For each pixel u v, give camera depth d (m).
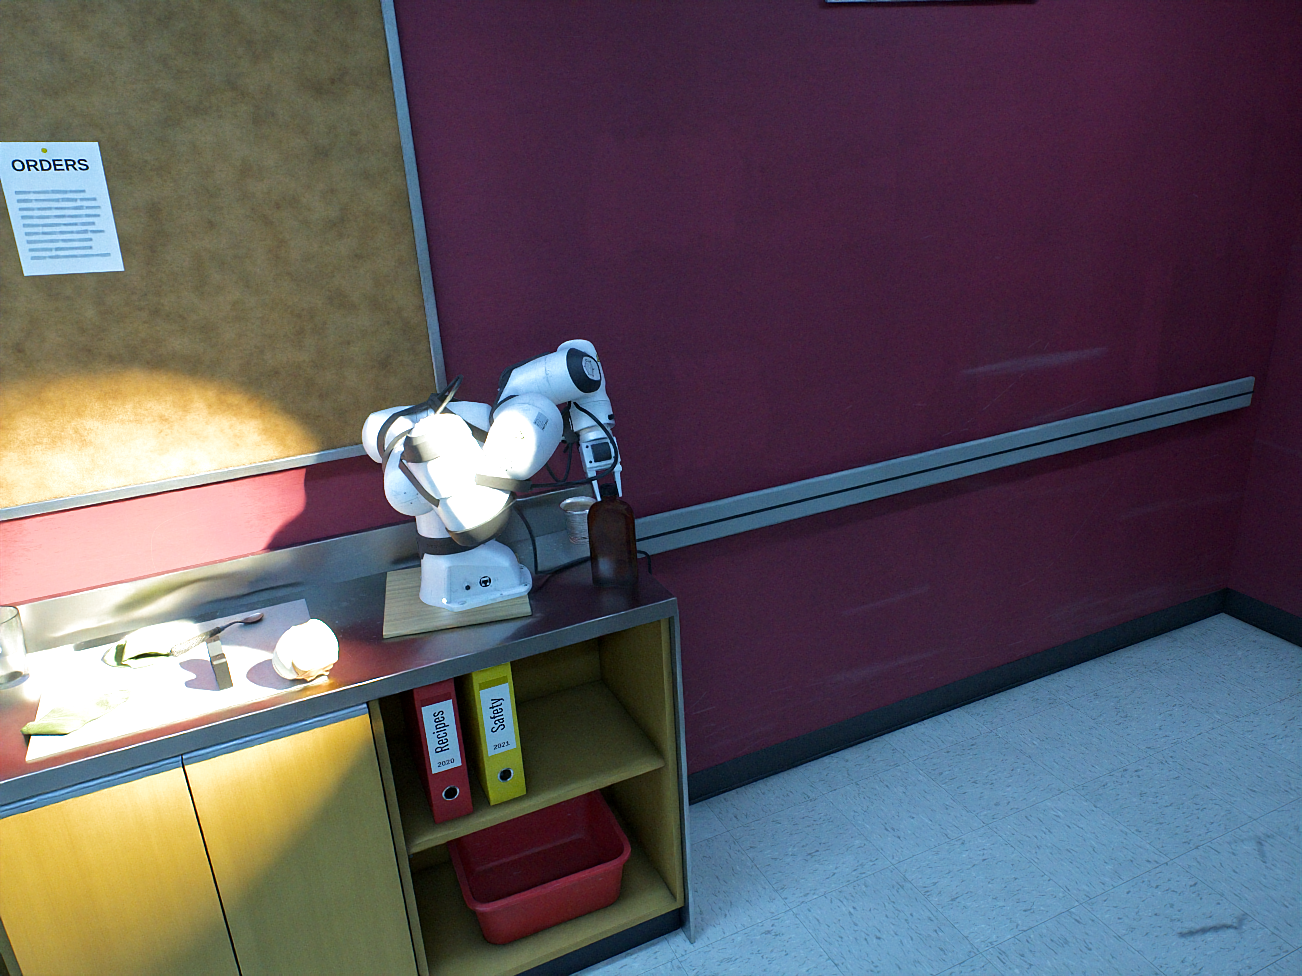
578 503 2.151
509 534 2.140
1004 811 2.569
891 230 2.354
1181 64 2.586
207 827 1.618
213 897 1.663
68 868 1.540
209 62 1.635
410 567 2.056
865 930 2.225
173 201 1.675
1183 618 3.388
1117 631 3.249
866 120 2.228
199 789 1.591
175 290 1.718
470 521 1.478
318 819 1.702
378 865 1.785
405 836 1.876
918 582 2.776
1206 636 3.332
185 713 1.570
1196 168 2.731
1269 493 3.236
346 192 1.788
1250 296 3.005
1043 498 2.892
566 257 2.022
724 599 2.490
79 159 1.599
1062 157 2.511
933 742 2.861
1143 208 2.692
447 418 1.454
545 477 2.161
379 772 1.726
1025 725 2.915
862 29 2.152
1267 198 2.897
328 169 1.763
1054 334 2.698
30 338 1.648
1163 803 2.568
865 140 2.244
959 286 2.499
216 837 1.631
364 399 1.920
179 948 1.666
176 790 1.575
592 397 1.846
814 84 2.143
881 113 2.239
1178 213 2.757
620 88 1.960
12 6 1.504
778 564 2.531
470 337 1.988
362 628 1.813
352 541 1.991
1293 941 2.140
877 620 2.753
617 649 2.204
